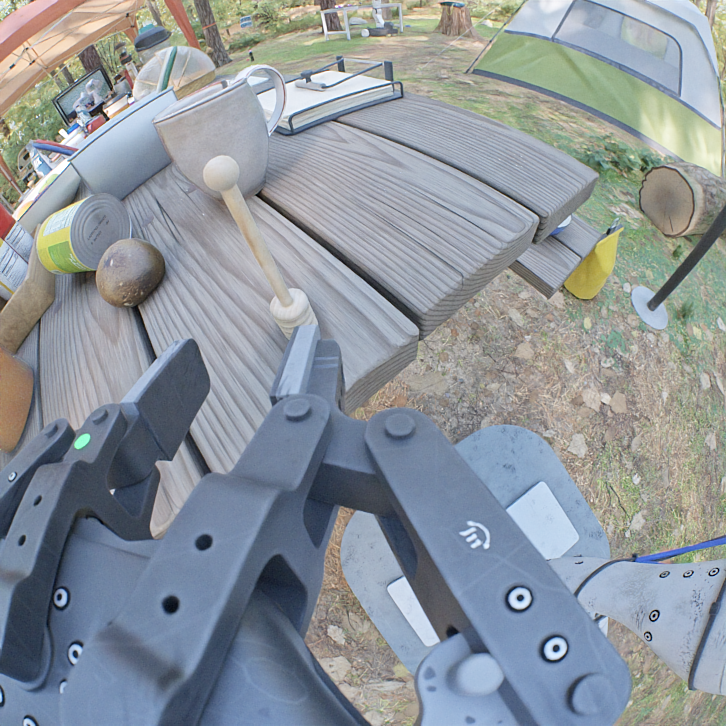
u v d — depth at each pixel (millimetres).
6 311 193
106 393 179
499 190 224
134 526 53
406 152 252
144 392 69
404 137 267
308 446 50
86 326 213
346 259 209
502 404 890
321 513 60
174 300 205
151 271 195
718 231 496
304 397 61
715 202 823
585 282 928
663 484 685
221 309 194
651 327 920
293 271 199
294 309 154
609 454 771
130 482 64
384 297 201
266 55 4237
